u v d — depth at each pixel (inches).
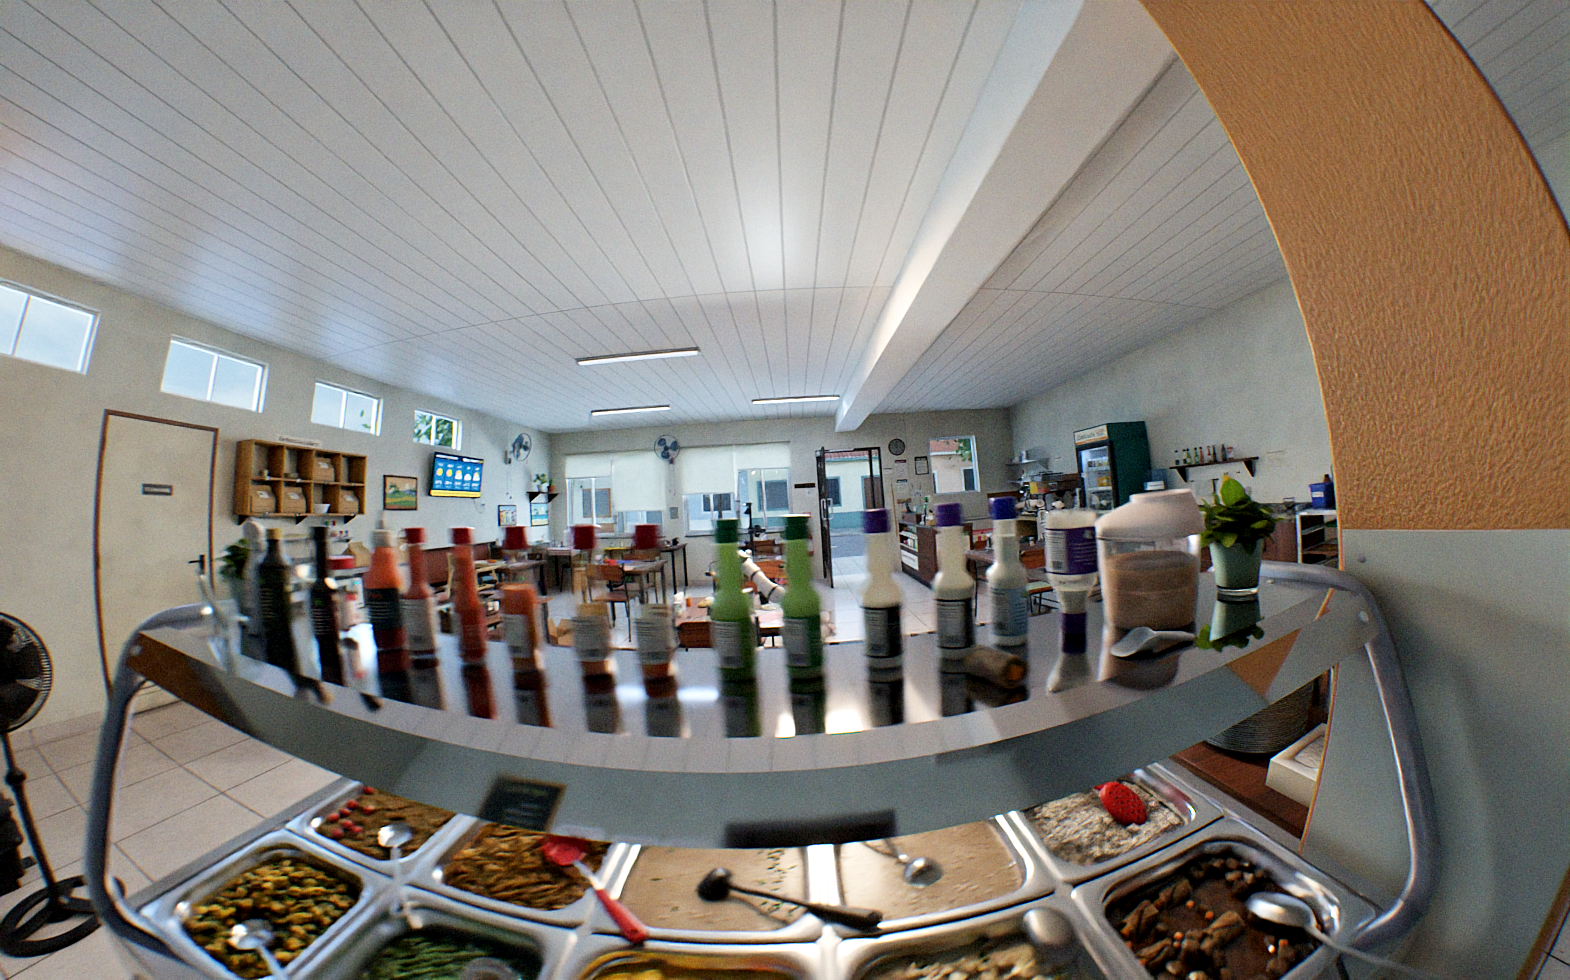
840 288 111.40
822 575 281.04
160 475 45.85
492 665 15.48
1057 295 116.25
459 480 179.32
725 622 15.91
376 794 19.05
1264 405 105.33
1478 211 5.57
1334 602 11.69
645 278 96.72
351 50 24.67
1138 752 9.46
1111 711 10.44
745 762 10.26
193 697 7.22
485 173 52.69
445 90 35.79
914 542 252.81
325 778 42.22
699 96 47.83
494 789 8.69
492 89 38.38
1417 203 8.12
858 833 8.78
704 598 110.61
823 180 68.53
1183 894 11.97
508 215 64.33
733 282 103.96
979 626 20.19
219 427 64.41
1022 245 89.94
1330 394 14.69
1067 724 10.36
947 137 57.87
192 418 55.73
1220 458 125.99
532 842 18.96
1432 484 9.23
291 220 44.35
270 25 16.40
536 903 14.69
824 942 13.66
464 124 42.17
